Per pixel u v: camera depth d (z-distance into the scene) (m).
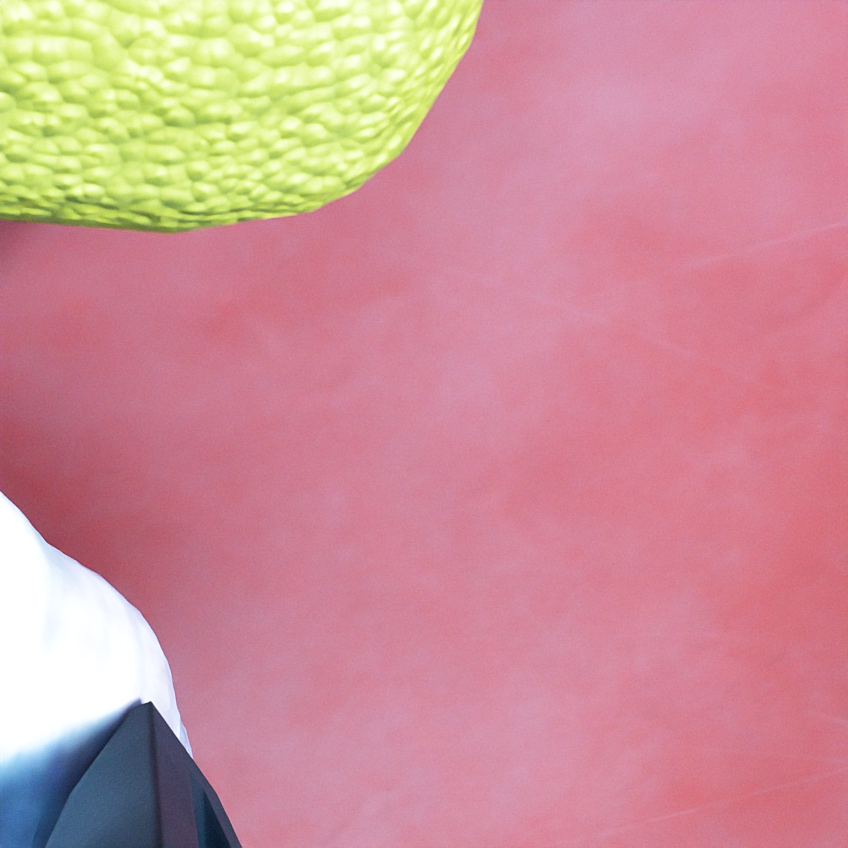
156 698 0.170
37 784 0.159
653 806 0.230
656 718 0.222
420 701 0.213
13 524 0.166
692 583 0.211
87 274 0.174
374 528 0.197
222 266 0.176
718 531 0.207
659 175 0.180
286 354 0.183
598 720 0.220
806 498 0.207
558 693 0.216
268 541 0.195
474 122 0.173
